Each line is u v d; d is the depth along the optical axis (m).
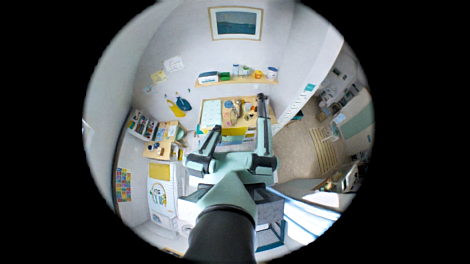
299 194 0.524
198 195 0.302
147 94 0.833
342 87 1.149
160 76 0.676
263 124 0.497
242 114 1.001
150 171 1.030
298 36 0.285
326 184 0.436
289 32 0.335
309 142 1.579
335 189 0.636
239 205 0.067
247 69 0.660
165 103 1.067
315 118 1.926
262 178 0.464
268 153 0.364
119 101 0.438
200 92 0.999
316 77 0.385
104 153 0.258
